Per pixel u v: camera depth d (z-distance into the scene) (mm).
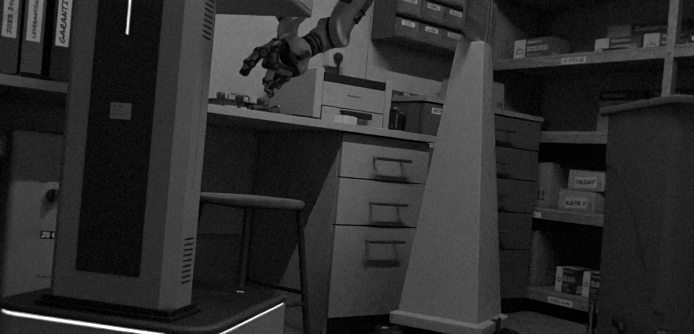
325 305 2547
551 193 3506
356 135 2561
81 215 1477
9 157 1998
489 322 2318
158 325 1398
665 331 2026
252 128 2895
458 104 2365
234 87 2944
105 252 1465
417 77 3558
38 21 2181
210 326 1422
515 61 3621
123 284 1458
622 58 3161
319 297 2571
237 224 2927
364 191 2598
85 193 1476
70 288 1483
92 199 1473
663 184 2075
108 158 1466
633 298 2203
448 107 2379
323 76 2712
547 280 3573
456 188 2331
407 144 2712
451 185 2340
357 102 2809
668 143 2065
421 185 2769
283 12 1769
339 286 2555
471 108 2344
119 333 1413
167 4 1444
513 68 3623
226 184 2885
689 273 2050
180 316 1459
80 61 1485
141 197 1449
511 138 3287
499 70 3844
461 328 2242
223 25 2897
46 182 2040
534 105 4018
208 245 2915
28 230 2018
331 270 2530
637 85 3604
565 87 3931
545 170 3529
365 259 2620
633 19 3644
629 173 2270
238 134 2905
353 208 2572
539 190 3548
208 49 1503
